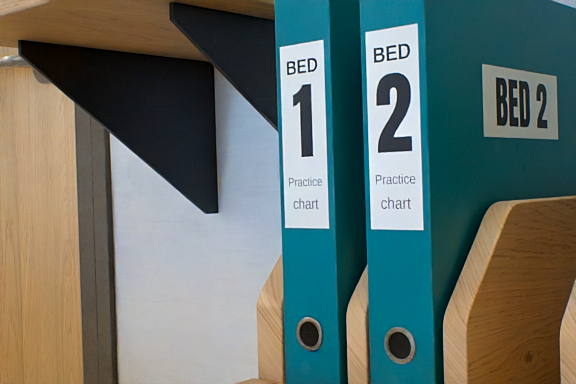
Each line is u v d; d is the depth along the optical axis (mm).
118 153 1234
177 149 1046
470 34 573
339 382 585
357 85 605
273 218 1034
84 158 1270
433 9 539
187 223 1139
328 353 590
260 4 748
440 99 543
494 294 548
